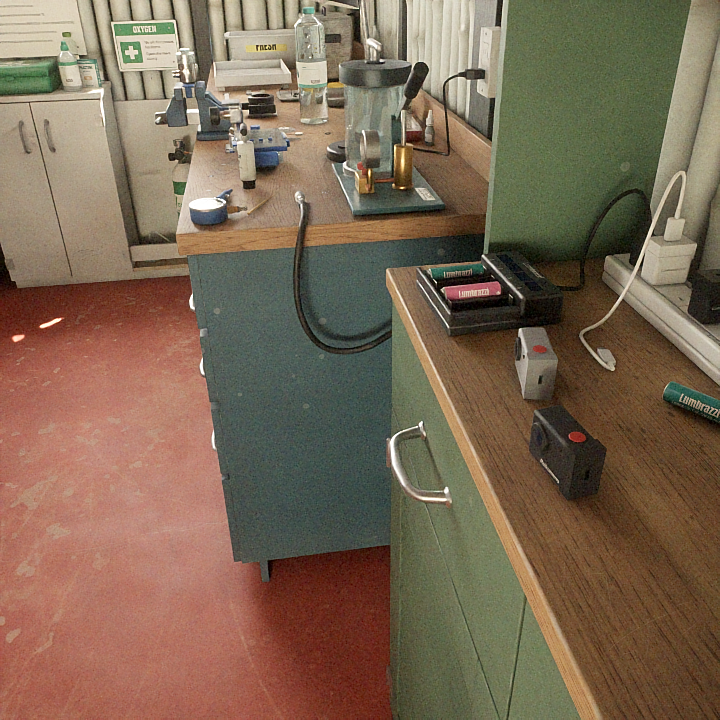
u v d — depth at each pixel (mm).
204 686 1417
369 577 1655
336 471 1513
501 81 756
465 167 1511
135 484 1958
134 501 1898
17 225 2937
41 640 1518
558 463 504
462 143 1563
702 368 645
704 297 645
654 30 752
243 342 1319
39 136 2776
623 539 467
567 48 748
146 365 2520
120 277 3171
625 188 841
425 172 1483
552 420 516
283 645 1498
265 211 1279
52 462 2049
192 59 1715
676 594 427
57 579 1666
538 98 770
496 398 615
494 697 580
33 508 1880
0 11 2773
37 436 2160
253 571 1677
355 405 1433
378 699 1386
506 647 533
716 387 624
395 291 818
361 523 1602
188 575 1670
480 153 1445
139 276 3183
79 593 1628
